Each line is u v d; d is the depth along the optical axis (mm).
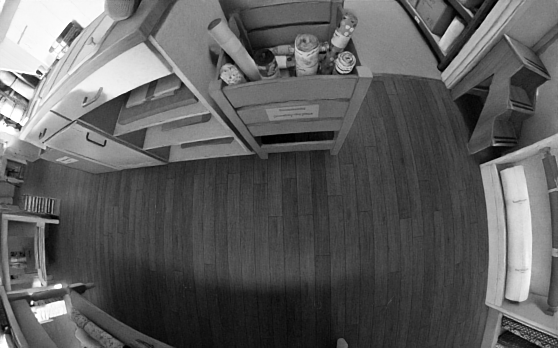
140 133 762
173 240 972
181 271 923
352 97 476
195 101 542
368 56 1133
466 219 808
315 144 846
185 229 980
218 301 864
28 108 277
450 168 892
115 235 1024
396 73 1079
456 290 714
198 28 396
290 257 892
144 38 216
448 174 886
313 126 666
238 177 1018
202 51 436
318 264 869
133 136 715
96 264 985
